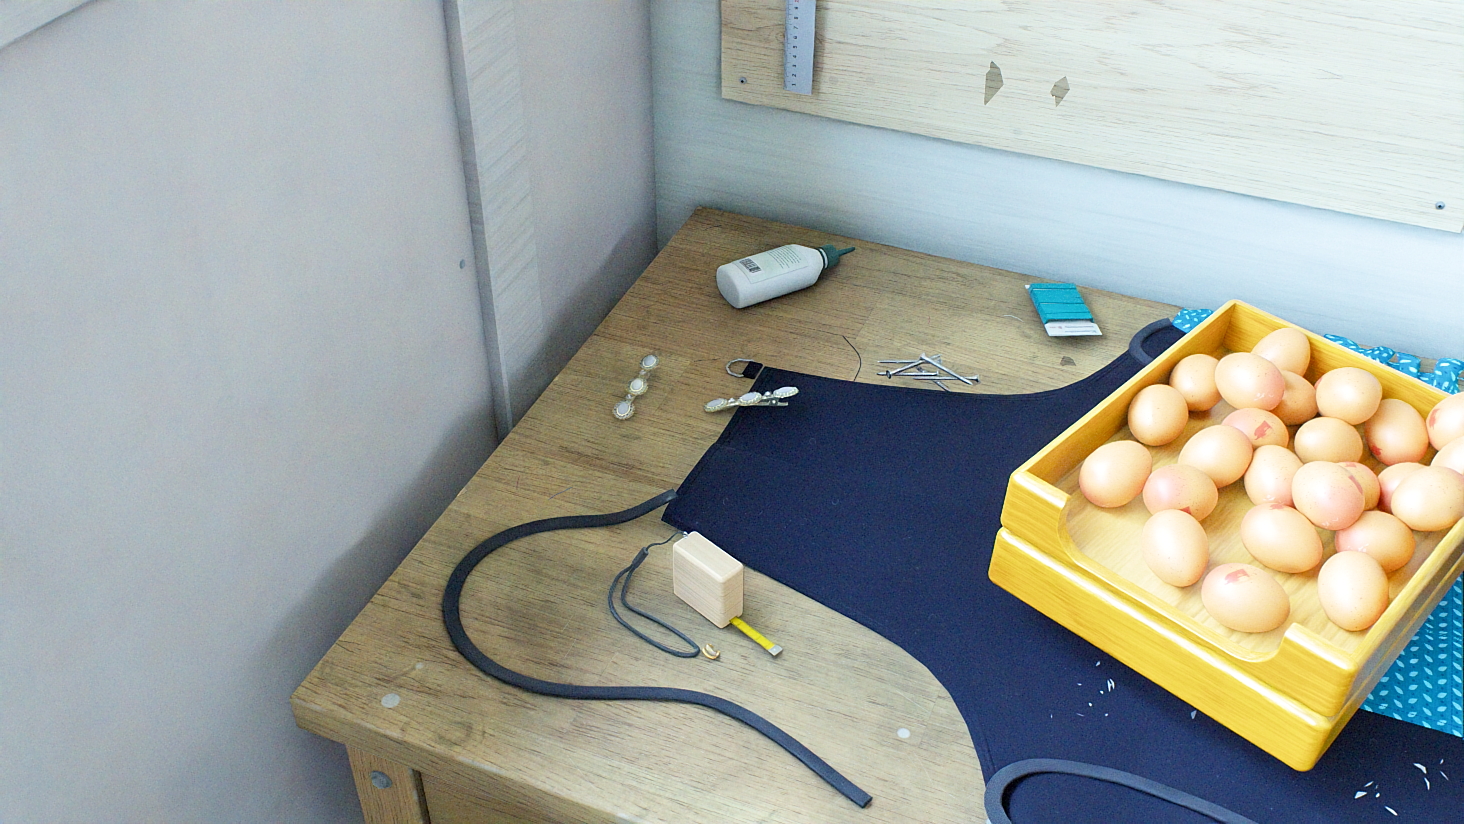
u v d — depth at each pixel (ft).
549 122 4.331
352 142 3.397
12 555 2.688
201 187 2.936
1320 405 3.533
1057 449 3.360
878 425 4.143
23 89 2.453
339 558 3.794
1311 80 4.080
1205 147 4.316
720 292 4.695
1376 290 4.429
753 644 3.475
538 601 3.587
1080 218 4.672
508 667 3.414
